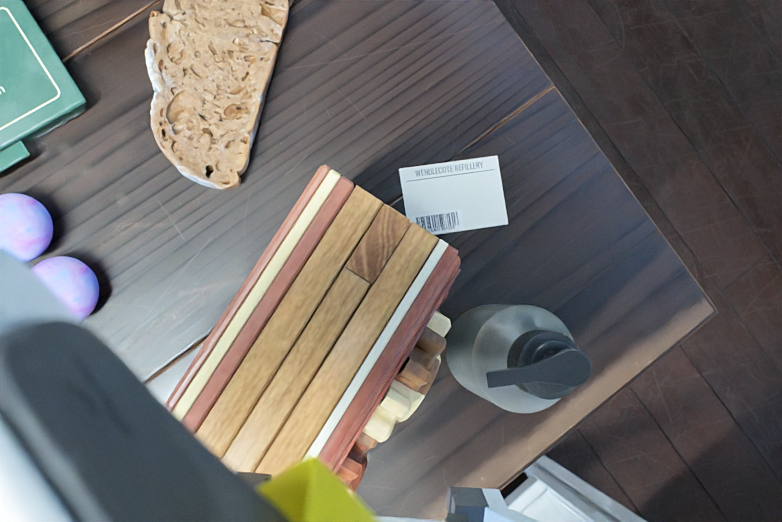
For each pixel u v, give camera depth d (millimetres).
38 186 403
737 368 1420
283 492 70
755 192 1448
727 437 1409
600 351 436
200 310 409
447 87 435
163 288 408
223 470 63
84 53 411
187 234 411
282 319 276
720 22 1463
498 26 441
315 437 276
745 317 1429
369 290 281
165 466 58
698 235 1428
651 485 1384
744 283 1433
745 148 1452
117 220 407
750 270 1437
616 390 436
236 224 415
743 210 1443
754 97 1461
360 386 278
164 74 399
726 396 1414
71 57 411
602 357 436
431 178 429
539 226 436
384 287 282
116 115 411
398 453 418
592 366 435
